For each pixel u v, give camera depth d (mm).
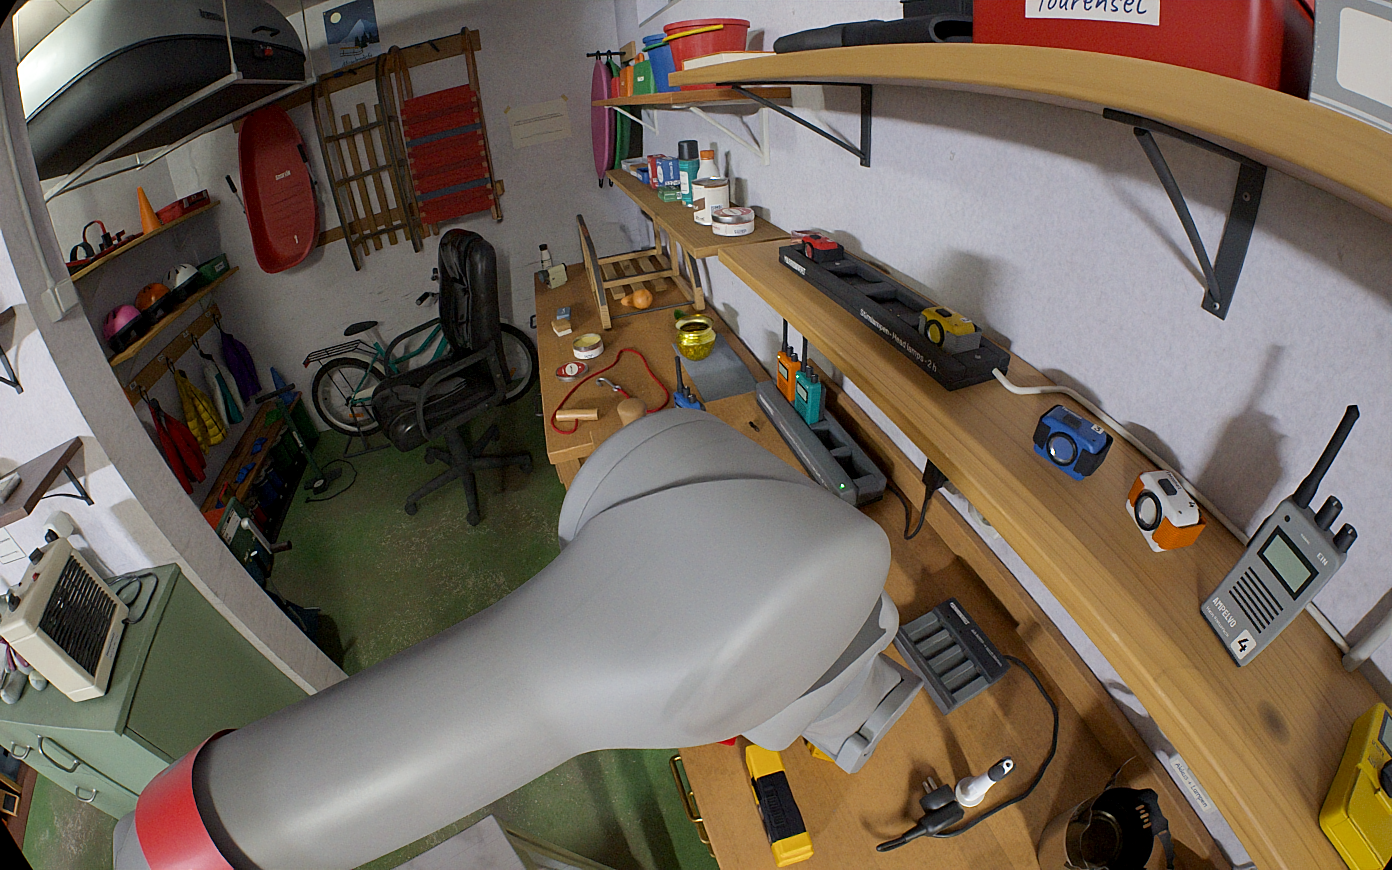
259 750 64
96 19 333
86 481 548
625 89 1339
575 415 1179
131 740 425
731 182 1236
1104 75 131
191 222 1723
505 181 2331
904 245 671
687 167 1184
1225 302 259
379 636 1561
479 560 1865
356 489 2231
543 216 2503
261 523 1939
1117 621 250
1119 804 322
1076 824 303
